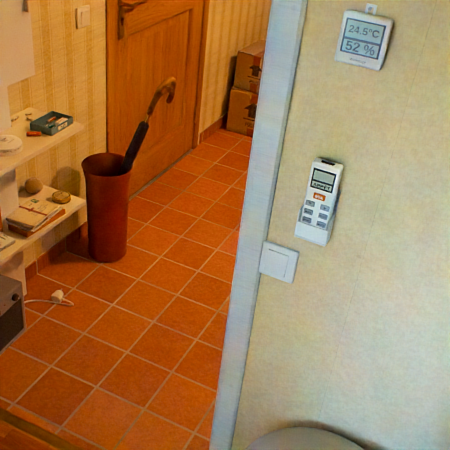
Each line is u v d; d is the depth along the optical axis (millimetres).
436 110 990
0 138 2068
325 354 1328
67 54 2482
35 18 2253
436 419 1281
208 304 2710
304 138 1111
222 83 4031
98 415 2173
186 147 3831
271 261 1259
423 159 1036
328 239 1175
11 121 2257
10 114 2291
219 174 3684
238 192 3532
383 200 1102
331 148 1098
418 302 1169
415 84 985
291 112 1098
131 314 2609
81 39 2534
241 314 1362
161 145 3506
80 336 2476
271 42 1043
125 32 2810
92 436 2101
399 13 946
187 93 3601
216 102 4040
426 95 986
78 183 2851
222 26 3750
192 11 3342
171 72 3363
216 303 2721
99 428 2130
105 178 2609
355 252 1177
